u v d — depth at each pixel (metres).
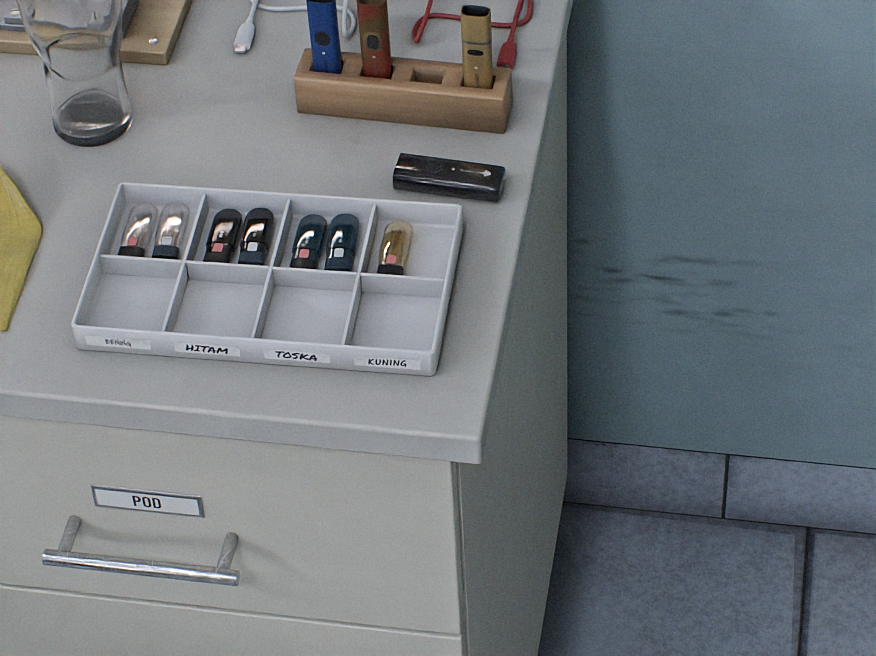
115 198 1.523
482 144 1.577
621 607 2.269
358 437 1.411
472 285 1.484
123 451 1.480
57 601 1.616
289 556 1.532
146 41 1.650
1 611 1.636
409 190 1.548
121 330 1.440
